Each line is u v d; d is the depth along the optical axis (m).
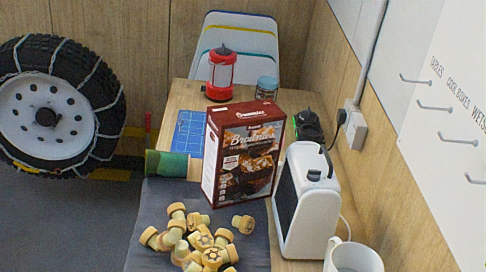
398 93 1.198
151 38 2.470
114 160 2.881
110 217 2.555
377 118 1.333
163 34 2.459
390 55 1.276
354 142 1.432
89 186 2.744
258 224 1.326
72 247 2.353
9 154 2.210
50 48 2.005
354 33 1.632
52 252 2.312
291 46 2.501
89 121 2.198
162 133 1.653
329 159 1.155
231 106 1.285
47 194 2.649
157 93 2.645
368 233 1.324
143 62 2.543
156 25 2.432
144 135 2.676
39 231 2.415
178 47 2.498
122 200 2.678
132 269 1.144
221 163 1.268
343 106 1.686
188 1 2.366
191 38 2.472
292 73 2.585
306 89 2.377
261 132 1.271
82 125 2.223
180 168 1.409
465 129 0.847
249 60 2.195
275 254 1.240
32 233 2.399
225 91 1.857
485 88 0.797
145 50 2.506
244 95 1.956
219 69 1.812
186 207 1.349
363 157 1.423
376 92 1.360
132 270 1.142
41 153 2.268
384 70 1.311
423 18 1.091
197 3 2.372
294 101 1.963
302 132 1.687
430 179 0.962
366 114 1.430
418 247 1.016
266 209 1.382
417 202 1.039
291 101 1.960
